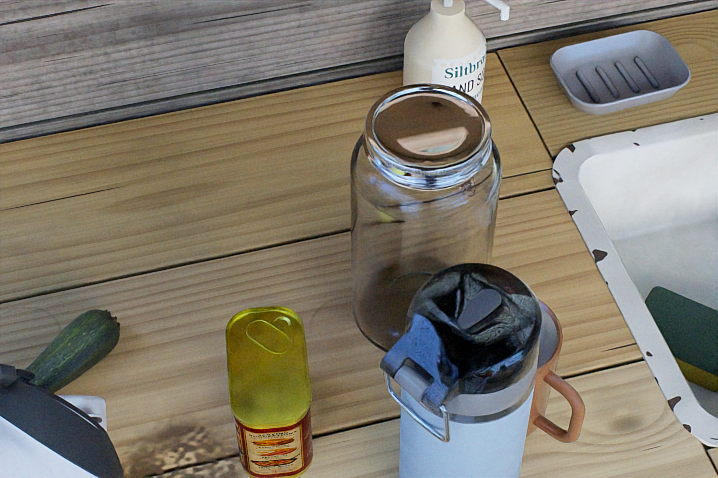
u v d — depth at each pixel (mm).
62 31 1083
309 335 1001
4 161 1131
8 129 1148
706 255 1213
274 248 1062
